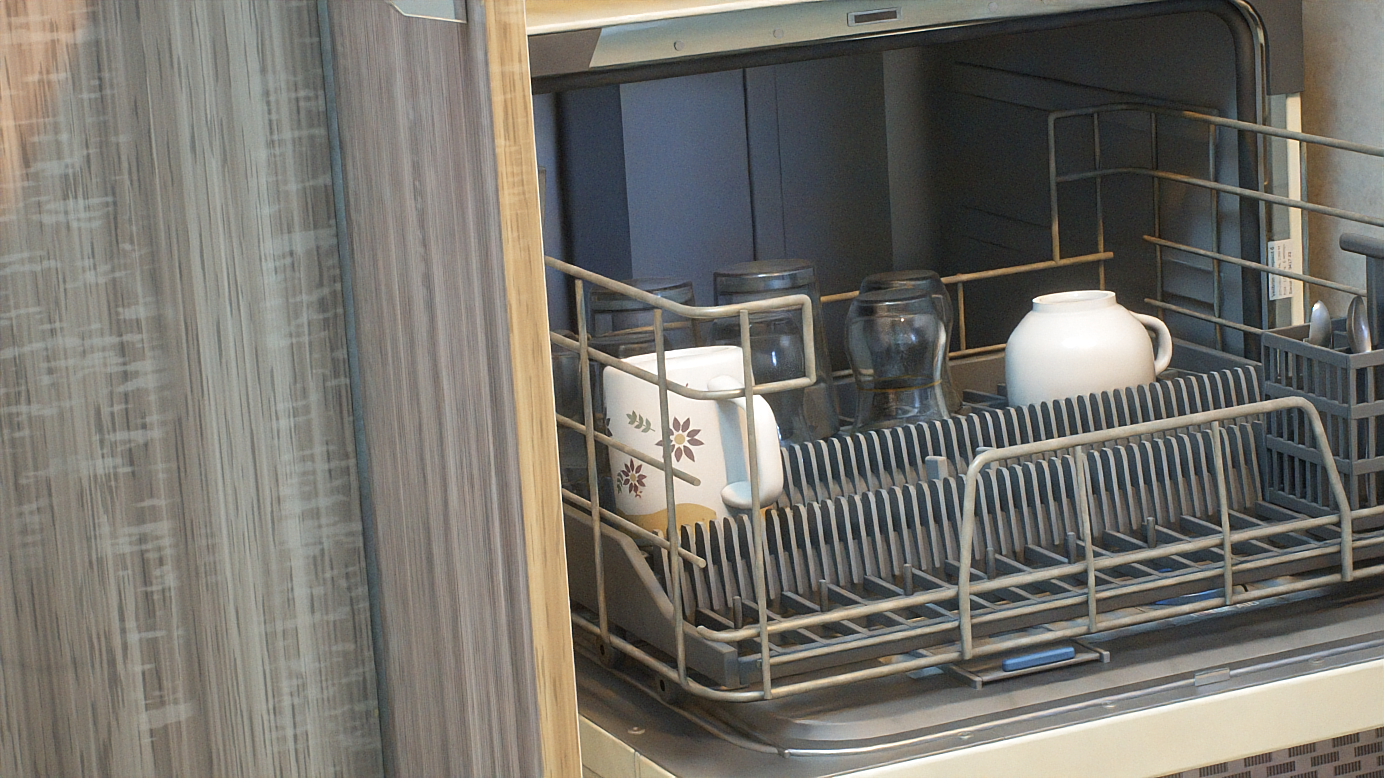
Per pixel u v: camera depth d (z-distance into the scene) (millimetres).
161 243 1761
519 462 1494
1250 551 1865
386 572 1812
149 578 1788
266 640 1821
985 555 1876
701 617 1803
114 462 1770
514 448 1497
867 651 1743
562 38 1901
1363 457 1912
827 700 1753
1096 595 1781
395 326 1709
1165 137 2206
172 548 1791
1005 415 2019
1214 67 2145
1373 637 1818
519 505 1501
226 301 1780
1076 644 1802
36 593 1764
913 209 2493
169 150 1754
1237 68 2105
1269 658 1795
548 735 1521
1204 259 2187
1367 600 1862
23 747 1776
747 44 1950
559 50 1901
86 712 1786
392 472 1763
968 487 1742
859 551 1848
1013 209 2393
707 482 1836
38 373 1745
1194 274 2193
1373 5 2111
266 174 1777
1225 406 2077
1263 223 2122
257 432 1799
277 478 1808
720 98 2421
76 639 1777
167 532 1788
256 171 1775
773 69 2430
